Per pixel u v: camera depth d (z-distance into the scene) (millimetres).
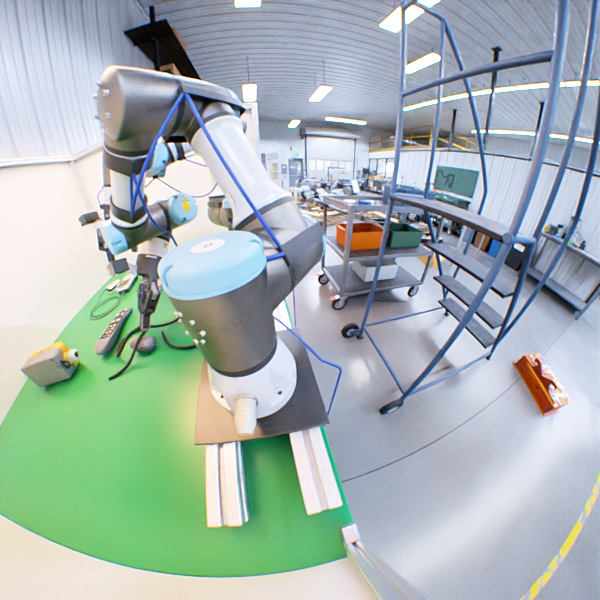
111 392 269
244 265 121
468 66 1656
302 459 182
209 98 133
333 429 869
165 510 140
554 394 592
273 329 188
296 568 103
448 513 446
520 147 3977
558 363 852
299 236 200
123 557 76
